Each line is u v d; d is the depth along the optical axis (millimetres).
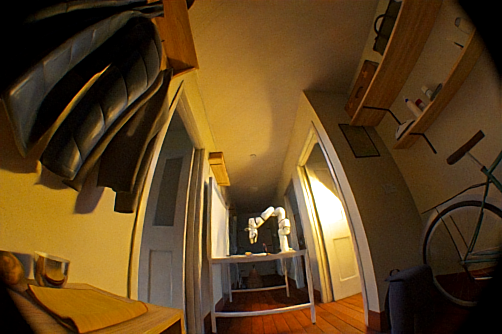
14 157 112
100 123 248
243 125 2332
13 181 109
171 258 1185
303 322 995
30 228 133
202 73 1575
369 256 805
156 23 619
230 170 3397
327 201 2026
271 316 1268
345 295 1319
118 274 375
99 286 279
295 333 823
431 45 502
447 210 469
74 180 247
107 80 252
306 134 1877
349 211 1097
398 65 780
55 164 164
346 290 1350
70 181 240
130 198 404
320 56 1435
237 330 985
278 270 3856
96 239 330
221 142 2618
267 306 1624
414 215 891
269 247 5533
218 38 1256
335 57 1425
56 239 196
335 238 1730
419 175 907
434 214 570
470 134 405
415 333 264
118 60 334
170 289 1035
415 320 309
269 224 6050
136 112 454
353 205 1045
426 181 831
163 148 2088
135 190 424
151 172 703
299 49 1382
